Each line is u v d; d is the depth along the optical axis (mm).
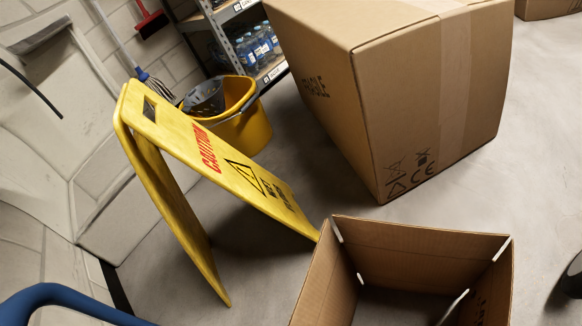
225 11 1075
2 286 399
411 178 757
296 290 715
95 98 1148
